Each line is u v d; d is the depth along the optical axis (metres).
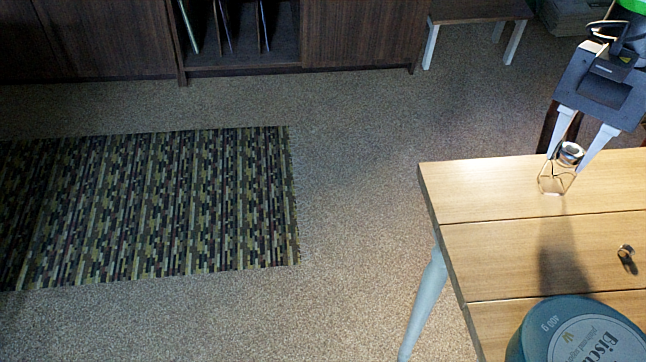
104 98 2.161
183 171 1.926
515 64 2.406
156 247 1.718
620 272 0.860
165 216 1.796
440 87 2.288
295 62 2.206
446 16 2.186
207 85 2.238
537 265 0.861
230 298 1.618
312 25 2.055
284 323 1.573
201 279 1.655
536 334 0.704
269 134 2.063
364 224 1.812
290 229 1.782
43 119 2.071
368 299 1.633
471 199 0.942
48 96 2.154
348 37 2.117
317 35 2.092
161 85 2.226
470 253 0.870
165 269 1.669
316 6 1.996
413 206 1.870
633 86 0.782
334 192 1.896
